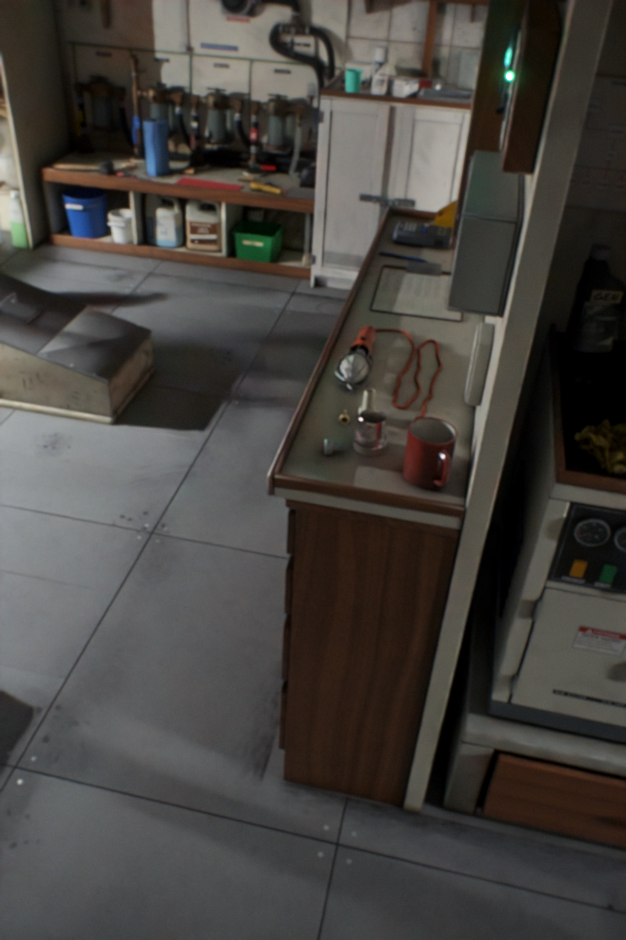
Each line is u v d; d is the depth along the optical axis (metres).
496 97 1.407
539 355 1.900
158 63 4.219
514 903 1.683
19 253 4.339
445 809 1.839
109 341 3.127
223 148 4.416
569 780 1.655
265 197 4.026
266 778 1.889
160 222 4.336
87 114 4.457
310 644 1.593
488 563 2.082
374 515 1.366
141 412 3.131
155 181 4.112
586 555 1.381
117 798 1.830
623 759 1.629
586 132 1.602
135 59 4.132
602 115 1.579
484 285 1.173
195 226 4.312
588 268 1.568
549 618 1.477
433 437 1.415
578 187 1.664
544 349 1.760
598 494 1.301
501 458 1.243
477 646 1.852
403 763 1.749
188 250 4.393
